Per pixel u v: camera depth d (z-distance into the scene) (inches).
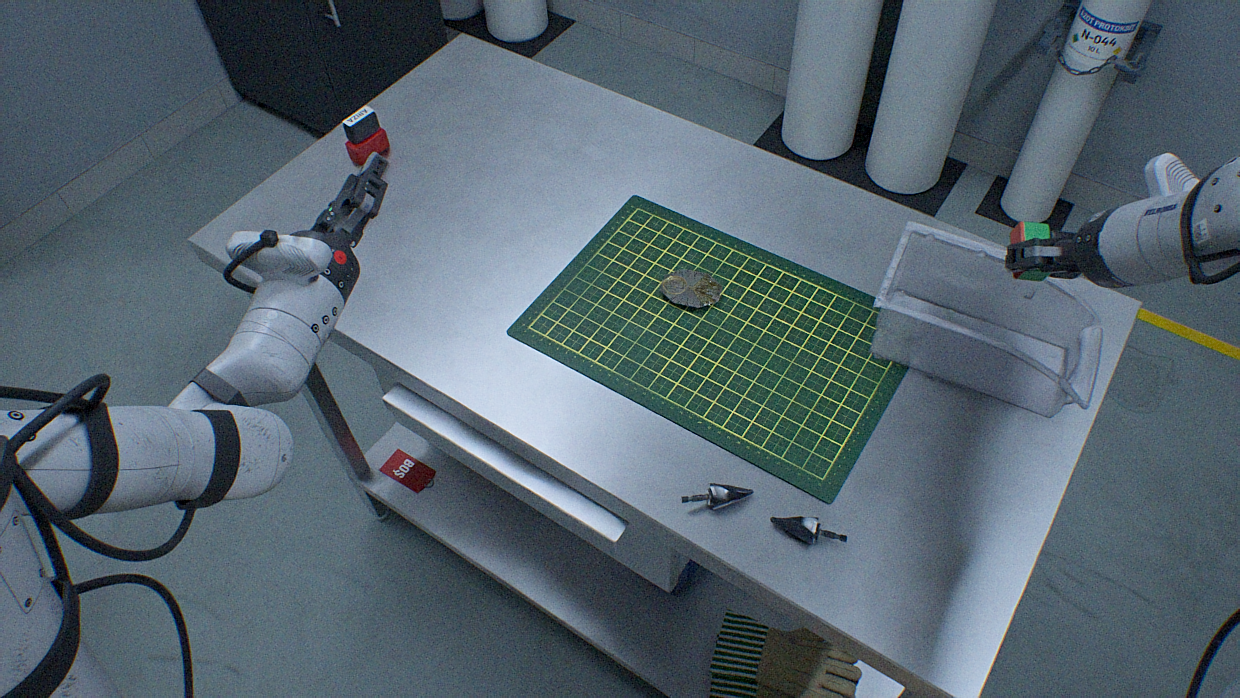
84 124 98.50
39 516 18.07
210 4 100.70
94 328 91.10
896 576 35.15
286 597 72.37
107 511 21.63
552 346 42.74
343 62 96.69
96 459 20.35
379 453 71.55
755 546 36.14
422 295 45.19
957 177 101.19
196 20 104.56
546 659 68.67
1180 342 85.88
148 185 104.85
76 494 20.44
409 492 69.26
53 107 94.69
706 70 115.57
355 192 31.87
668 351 42.34
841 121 98.89
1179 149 87.23
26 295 94.33
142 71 101.62
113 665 69.15
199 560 74.61
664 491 37.83
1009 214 96.20
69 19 92.02
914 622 33.97
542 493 40.15
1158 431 79.69
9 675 17.03
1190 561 71.89
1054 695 65.73
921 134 92.36
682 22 113.07
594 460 38.88
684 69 115.84
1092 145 92.36
